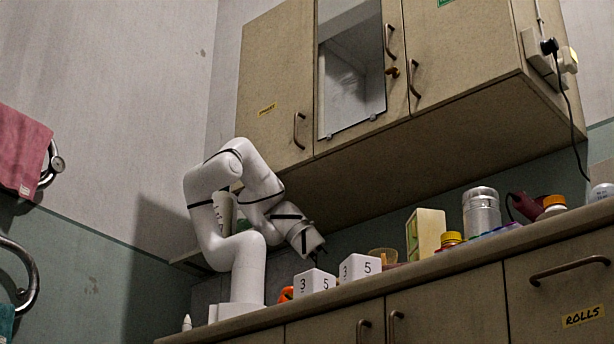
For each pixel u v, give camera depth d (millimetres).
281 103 2279
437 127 1979
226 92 3166
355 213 2381
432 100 1906
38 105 2553
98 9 2898
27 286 2312
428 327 1428
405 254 2280
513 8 1873
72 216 2529
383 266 1581
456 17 1955
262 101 2341
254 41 2486
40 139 2401
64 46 2716
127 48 2958
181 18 3253
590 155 1996
